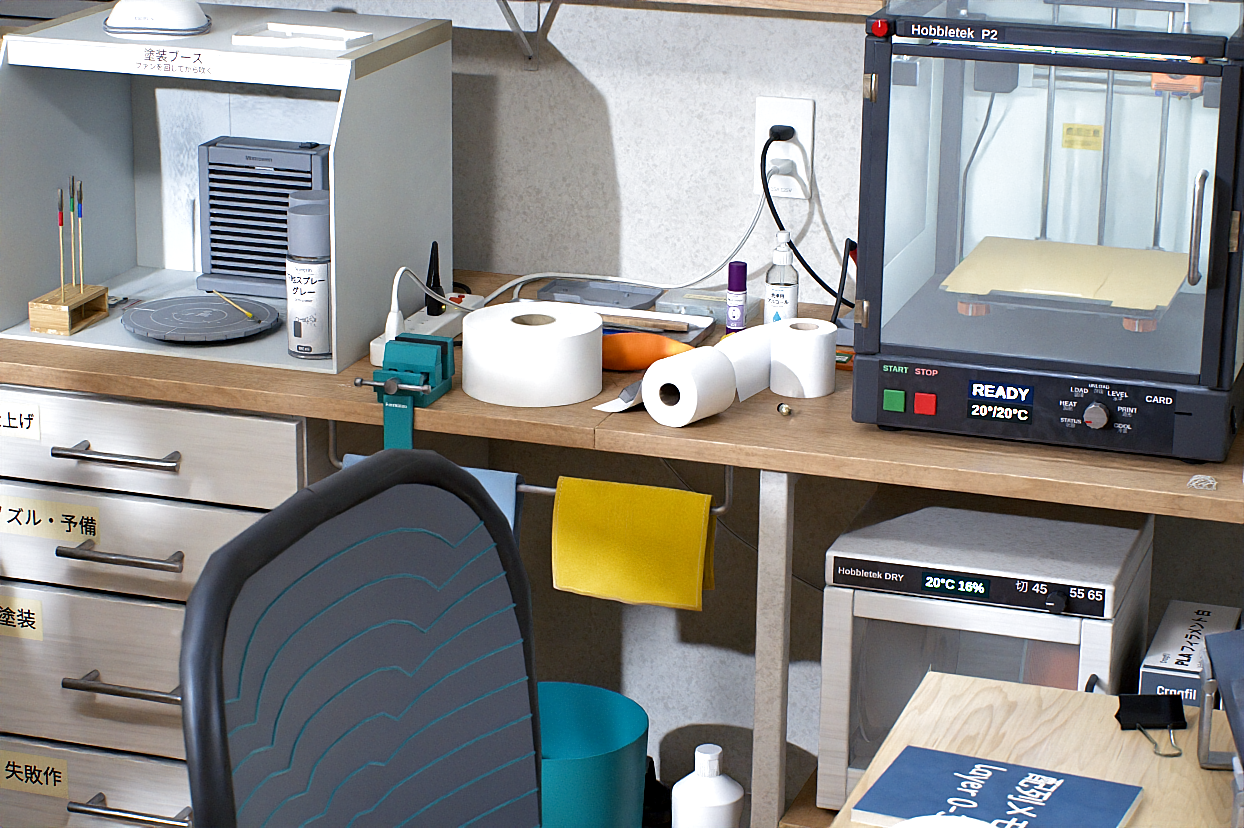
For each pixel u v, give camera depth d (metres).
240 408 3.139
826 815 3.115
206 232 3.483
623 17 3.515
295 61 3.156
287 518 1.817
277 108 3.494
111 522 3.237
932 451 2.951
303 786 1.840
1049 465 2.912
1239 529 3.446
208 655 1.699
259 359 3.222
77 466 3.231
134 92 3.549
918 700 2.327
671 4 3.492
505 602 2.046
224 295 3.483
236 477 3.170
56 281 3.425
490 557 2.031
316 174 3.416
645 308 3.463
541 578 3.758
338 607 1.892
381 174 3.247
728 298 3.342
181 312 3.340
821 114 3.470
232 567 1.750
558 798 3.259
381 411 3.085
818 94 3.464
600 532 3.040
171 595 3.238
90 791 3.345
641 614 3.726
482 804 2.046
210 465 3.177
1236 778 1.997
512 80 3.583
